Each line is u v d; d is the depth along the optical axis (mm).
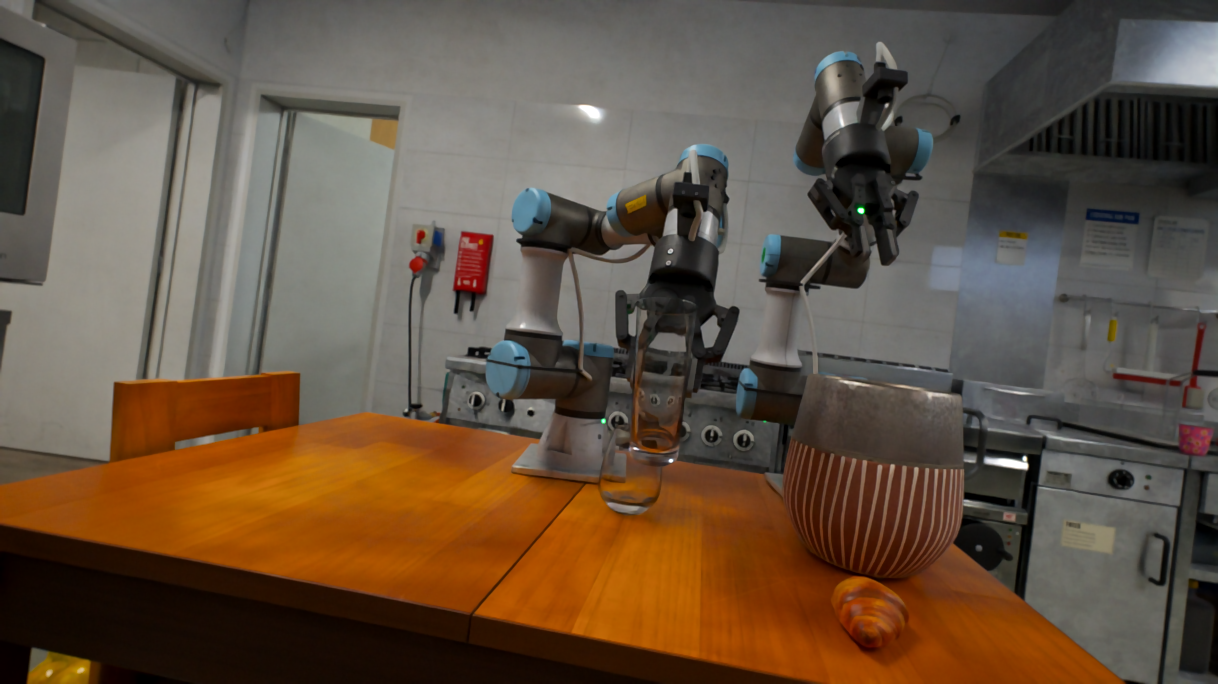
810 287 932
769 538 728
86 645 507
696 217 573
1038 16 2534
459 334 2827
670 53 2735
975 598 616
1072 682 468
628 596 516
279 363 3256
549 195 850
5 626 518
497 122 2830
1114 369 2367
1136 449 1737
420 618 455
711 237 626
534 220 835
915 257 2569
